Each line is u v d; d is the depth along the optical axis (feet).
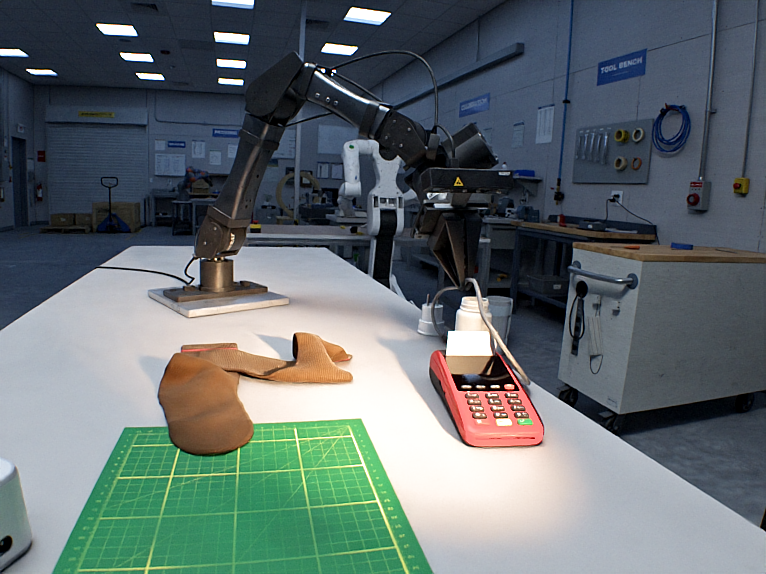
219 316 2.734
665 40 11.822
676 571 0.920
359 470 1.268
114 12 21.297
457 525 1.074
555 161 16.450
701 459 6.865
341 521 1.057
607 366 7.507
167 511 1.039
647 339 7.137
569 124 15.686
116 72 33.624
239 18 22.523
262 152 2.784
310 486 1.183
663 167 12.126
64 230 32.877
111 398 1.600
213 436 1.362
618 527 1.070
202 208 42.927
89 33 24.331
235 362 1.960
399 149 2.441
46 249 24.854
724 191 10.466
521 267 18.525
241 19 22.666
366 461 1.314
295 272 4.310
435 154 2.397
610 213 14.018
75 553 0.872
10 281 16.523
